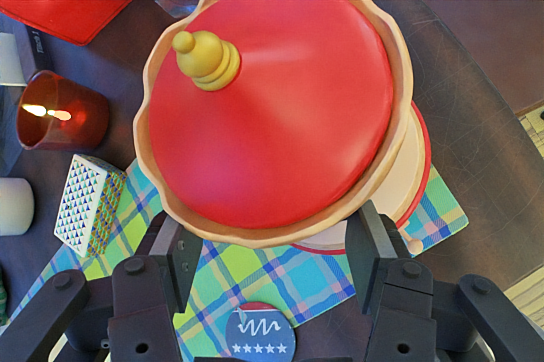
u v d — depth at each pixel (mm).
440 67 205
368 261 100
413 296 80
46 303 67
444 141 211
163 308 64
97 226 267
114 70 272
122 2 254
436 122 211
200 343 276
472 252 216
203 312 271
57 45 291
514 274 210
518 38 415
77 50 283
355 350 244
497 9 415
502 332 73
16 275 345
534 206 201
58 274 75
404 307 77
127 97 270
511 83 430
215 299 267
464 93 204
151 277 78
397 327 66
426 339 64
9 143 327
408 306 78
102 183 252
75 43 266
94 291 79
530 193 201
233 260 259
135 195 277
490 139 203
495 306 80
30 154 316
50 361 231
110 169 262
